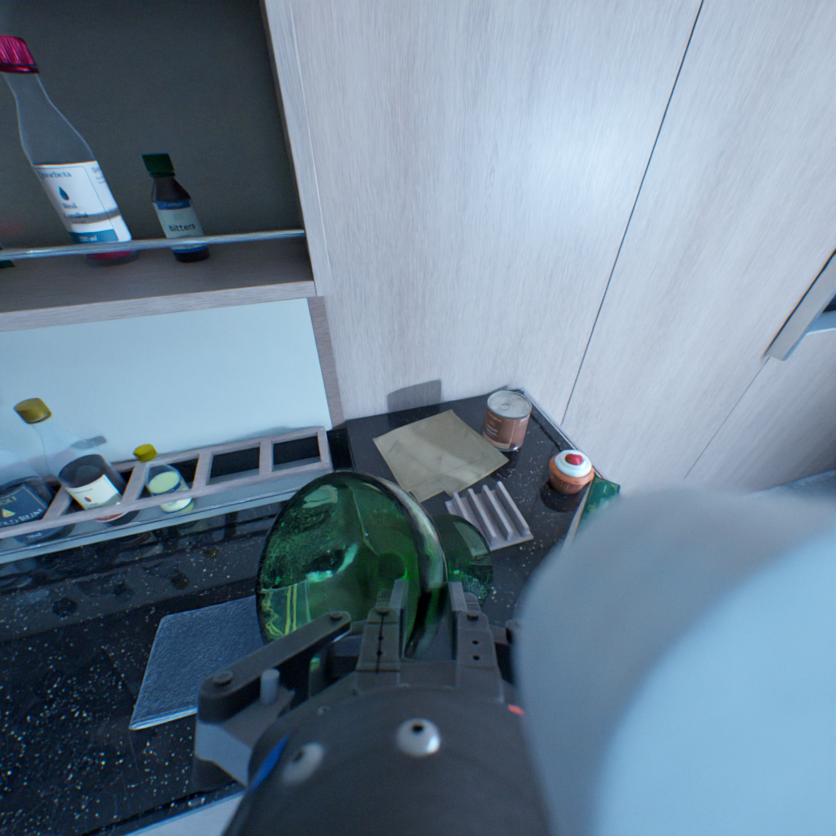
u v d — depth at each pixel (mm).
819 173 803
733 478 1714
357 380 799
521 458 755
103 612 603
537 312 821
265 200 543
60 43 404
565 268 772
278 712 105
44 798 439
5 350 572
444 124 559
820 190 832
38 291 367
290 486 802
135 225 519
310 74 484
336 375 768
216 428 763
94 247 332
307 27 458
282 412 784
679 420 1268
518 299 787
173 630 562
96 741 479
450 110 550
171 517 702
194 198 519
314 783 52
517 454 764
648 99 616
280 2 262
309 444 844
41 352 587
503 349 859
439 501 673
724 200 778
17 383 605
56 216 490
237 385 717
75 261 441
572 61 555
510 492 688
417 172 588
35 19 390
